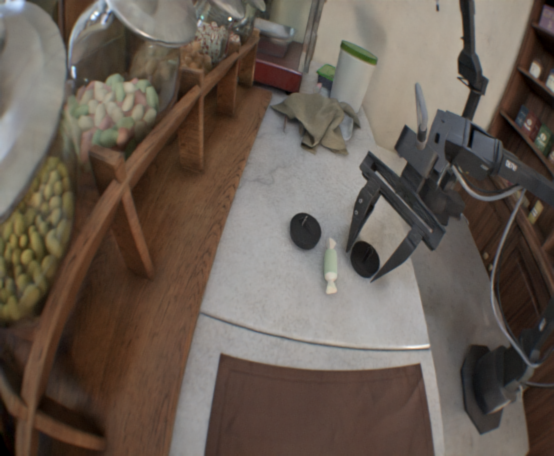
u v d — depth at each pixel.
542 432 0.277
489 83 0.990
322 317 0.260
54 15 0.409
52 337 0.052
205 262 0.244
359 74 0.621
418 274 0.550
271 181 0.388
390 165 0.890
